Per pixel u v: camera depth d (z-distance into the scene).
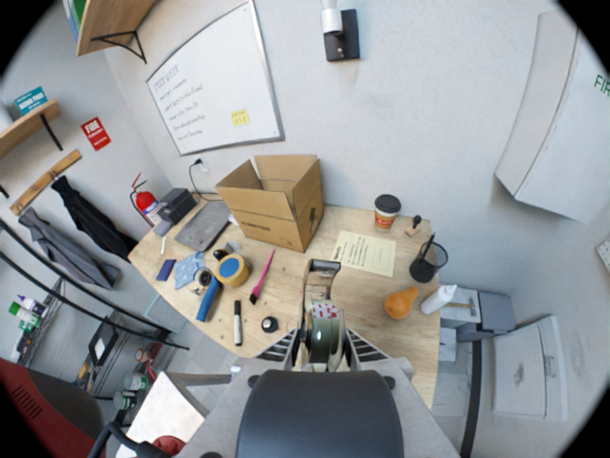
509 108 0.197
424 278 0.392
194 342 1.134
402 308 0.325
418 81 0.280
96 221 0.581
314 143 0.533
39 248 0.287
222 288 0.501
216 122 0.571
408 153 0.434
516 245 0.424
